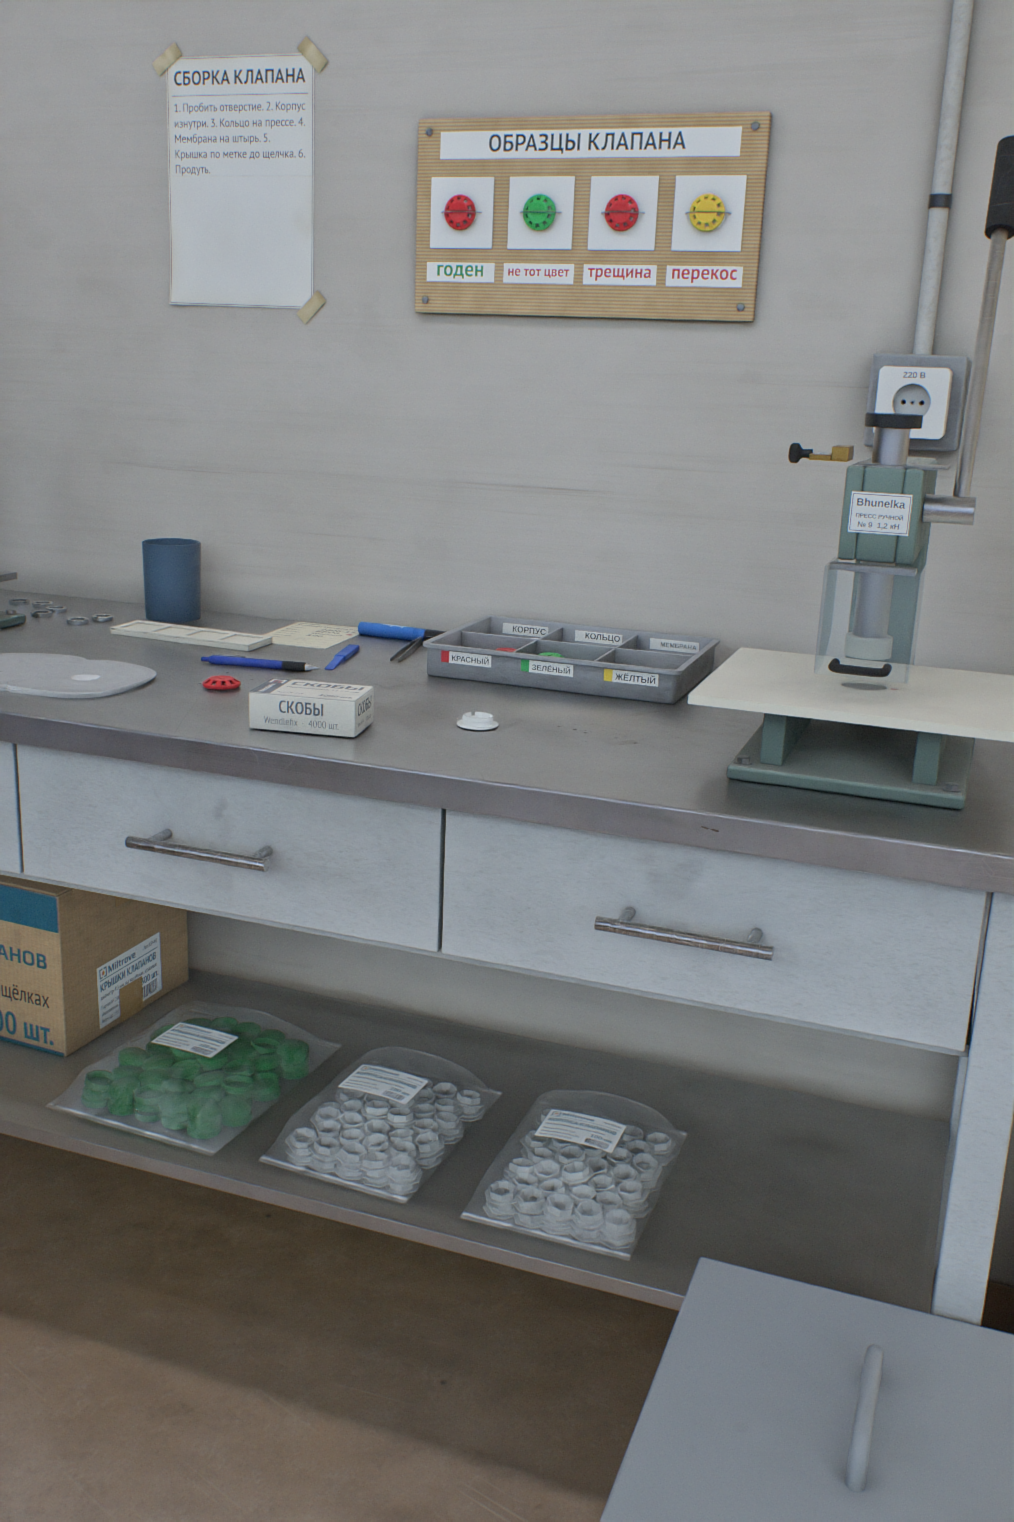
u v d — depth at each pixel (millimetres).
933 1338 1161
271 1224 1989
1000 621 1584
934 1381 1112
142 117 1797
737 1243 1421
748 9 1520
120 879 1392
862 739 1325
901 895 1121
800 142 1534
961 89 1452
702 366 1630
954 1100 1649
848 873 1132
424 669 1611
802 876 1146
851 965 1150
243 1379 1686
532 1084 1719
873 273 1541
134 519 1949
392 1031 1840
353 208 1729
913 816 1139
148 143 1803
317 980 2033
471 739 1319
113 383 1907
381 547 1828
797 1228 1450
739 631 1691
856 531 1197
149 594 1830
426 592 1822
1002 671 1597
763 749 1224
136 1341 1743
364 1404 1654
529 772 1220
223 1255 1916
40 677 1471
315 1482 1536
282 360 1812
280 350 1809
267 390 1830
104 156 1829
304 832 1303
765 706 1178
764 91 1534
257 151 1753
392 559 1827
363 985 2007
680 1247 1411
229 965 2081
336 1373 1702
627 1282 1355
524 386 1709
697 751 1309
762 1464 1020
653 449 1673
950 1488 1005
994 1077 1132
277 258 1779
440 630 1828
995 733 1118
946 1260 1185
